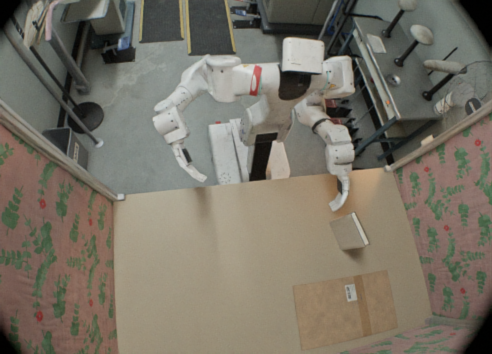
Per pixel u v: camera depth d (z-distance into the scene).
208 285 1.077
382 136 2.245
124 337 0.970
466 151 0.904
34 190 0.591
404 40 1.700
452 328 0.933
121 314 1.000
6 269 0.451
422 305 1.127
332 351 1.028
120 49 2.188
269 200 1.235
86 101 2.134
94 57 2.309
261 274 1.114
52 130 1.663
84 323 0.736
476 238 0.881
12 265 0.473
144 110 2.156
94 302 0.831
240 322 1.039
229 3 2.748
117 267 1.062
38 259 0.570
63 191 0.734
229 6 2.729
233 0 2.775
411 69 1.595
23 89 1.496
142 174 1.960
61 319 0.618
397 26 1.751
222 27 2.579
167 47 2.426
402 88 1.518
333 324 1.064
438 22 1.459
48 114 1.808
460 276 0.959
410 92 1.515
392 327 1.078
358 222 1.018
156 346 0.973
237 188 1.240
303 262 1.150
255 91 0.810
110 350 0.878
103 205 1.037
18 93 1.443
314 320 1.064
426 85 1.560
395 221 1.264
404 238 1.237
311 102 1.142
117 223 1.126
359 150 1.928
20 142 0.548
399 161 1.267
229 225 1.174
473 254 0.895
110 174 1.934
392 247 1.215
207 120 2.183
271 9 2.431
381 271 1.165
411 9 1.419
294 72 0.730
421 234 1.188
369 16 1.854
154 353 0.962
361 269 1.164
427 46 1.607
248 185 1.251
